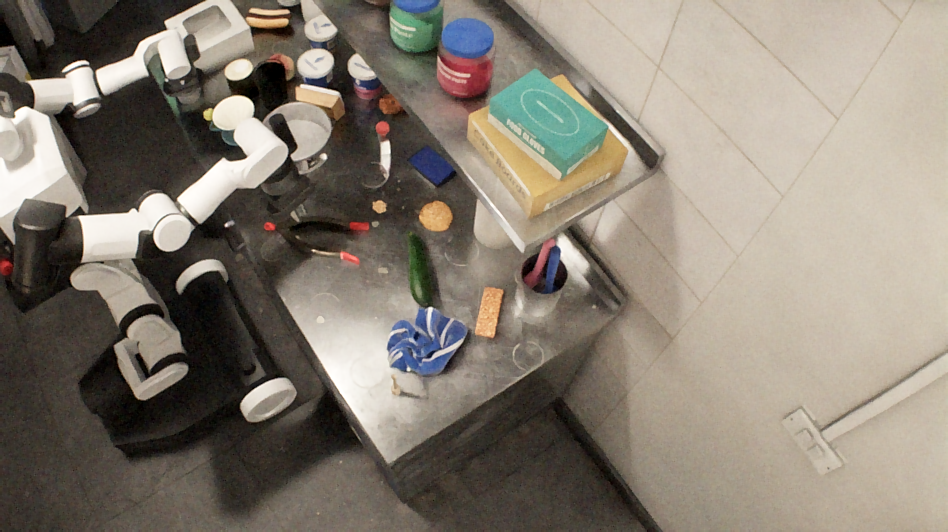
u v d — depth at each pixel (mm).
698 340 1484
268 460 2394
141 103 3044
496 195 1239
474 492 2384
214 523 2284
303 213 1676
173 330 2012
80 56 3178
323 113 1837
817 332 1121
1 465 2293
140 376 2192
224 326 2395
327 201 1801
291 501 2337
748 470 1556
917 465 1014
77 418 2405
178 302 2448
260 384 2340
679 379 1643
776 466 1438
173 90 1835
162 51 1658
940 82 676
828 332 1095
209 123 1897
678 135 1195
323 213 1786
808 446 1280
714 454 1669
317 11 2015
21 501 2243
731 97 1029
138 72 1640
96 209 2793
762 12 877
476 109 1319
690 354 1542
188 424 2261
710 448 1673
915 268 857
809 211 1004
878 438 1087
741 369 1389
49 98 1467
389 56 1369
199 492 2327
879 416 1062
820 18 794
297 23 2074
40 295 1540
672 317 1532
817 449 1240
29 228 1133
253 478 2363
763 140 1017
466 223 1790
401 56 1370
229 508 2311
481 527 2332
